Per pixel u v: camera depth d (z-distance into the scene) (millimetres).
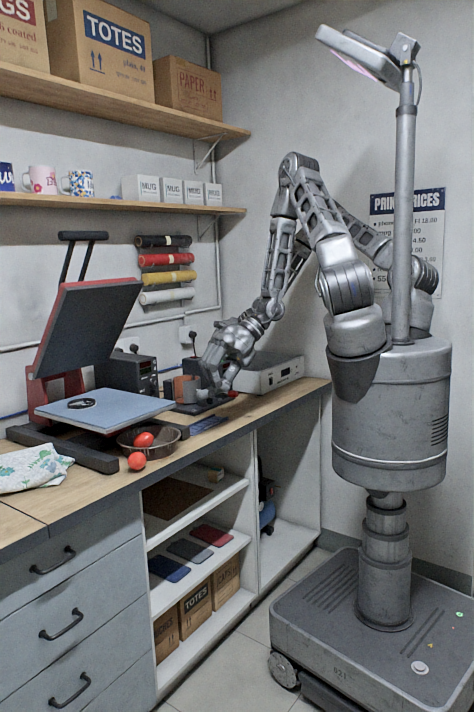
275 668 1779
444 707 1359
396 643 1582
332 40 1295
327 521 2525
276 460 2613
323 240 1394
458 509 2117
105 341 1714
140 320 2212
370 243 1745
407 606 1658
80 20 1582
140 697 1560
